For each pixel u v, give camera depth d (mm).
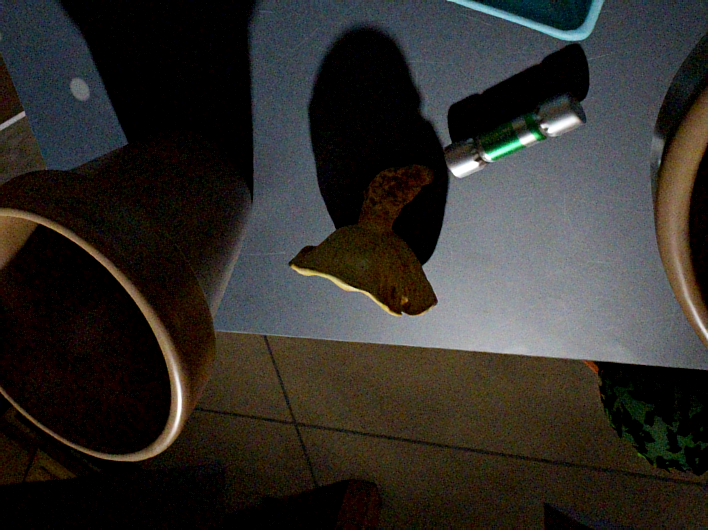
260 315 325
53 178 226
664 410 811
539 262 253
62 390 261
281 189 294
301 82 272
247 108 288
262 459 1934
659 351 245
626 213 233
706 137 121
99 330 279
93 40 313
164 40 295
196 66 292
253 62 279
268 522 2017
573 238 245
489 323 271
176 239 231
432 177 254
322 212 289
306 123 278
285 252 305
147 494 59
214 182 271
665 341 243
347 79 263
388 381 1637
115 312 286
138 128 319
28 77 340
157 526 61
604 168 232
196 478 69
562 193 241
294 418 1820
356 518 1690
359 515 1695
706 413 799
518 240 254
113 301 289
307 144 281
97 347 274
